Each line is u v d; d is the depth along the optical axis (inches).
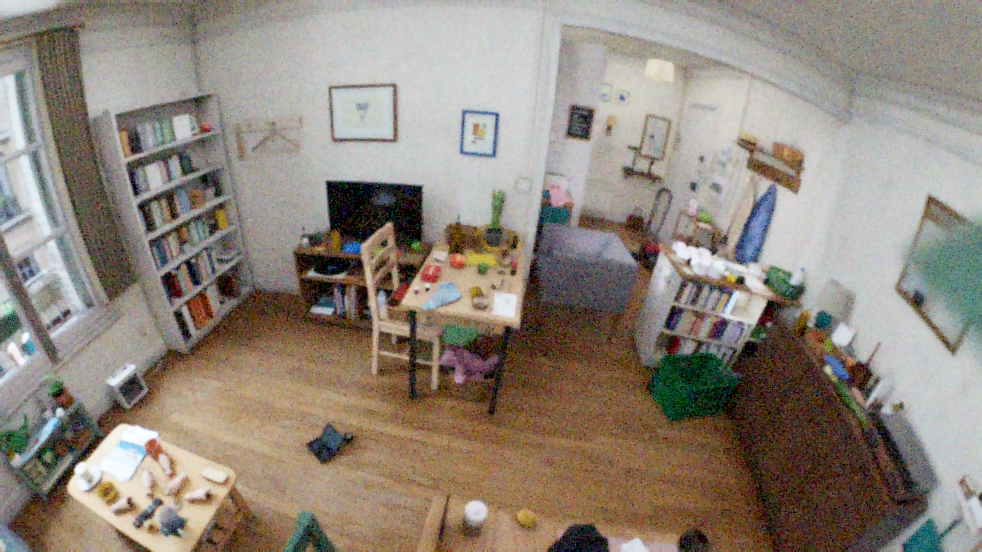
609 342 116.67
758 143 97.05
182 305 105.35
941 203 23.09
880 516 29.64
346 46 81.13
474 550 37.67
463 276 87.19
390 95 86.94
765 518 63.48
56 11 38.14
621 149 191.03
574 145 129.86
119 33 60.41
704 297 88.93
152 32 69.85
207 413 90.07
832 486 44.46
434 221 106.85
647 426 88.26
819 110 60.16
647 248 167.40
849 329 56.13
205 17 79.32
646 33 61.07
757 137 97.13
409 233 103.73
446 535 39.11
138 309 95.88
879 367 46.40
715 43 56.11
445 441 85.84
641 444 83.78
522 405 94.83
